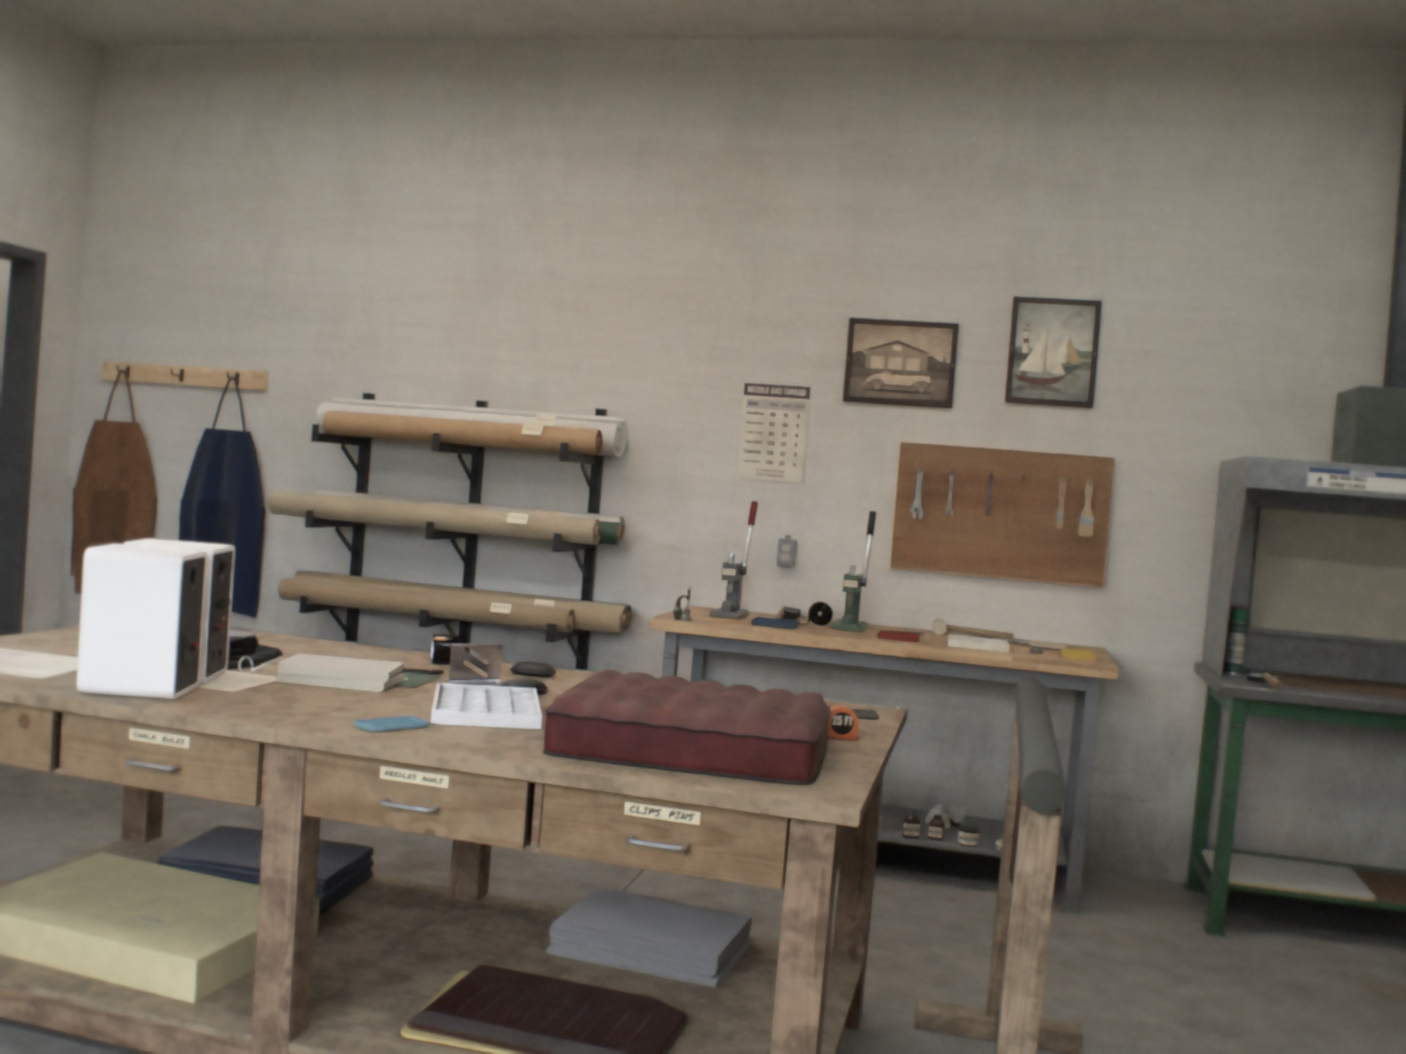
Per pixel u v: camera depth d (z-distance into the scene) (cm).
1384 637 480.3
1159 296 503.7
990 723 520.6
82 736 278.6
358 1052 268.4
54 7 560.9
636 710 258.1
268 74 593.1
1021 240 515.8
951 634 512.7
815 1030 243.0
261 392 595.2
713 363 545.5
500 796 256.0
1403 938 451.2
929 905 454.2
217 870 351.9
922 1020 346.2
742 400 542.8
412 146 576.5
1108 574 509.4
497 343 567.9
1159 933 440.7
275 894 269.3
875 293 529.5
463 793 257.8
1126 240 506.4
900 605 528.5
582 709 259.8
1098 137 508.3
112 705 272.8
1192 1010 372.8
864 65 529.5
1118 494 508.2
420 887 376.5
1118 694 508.9
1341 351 488.3
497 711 289.7
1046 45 512.5
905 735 528.5
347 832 485.0
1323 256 489.4
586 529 514.8
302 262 589.7
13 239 571.8
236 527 588.7
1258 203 494.7
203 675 302.4
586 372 558.5
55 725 281.5
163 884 330.5
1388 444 451.6
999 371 518.3
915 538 524.4
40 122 580.7
